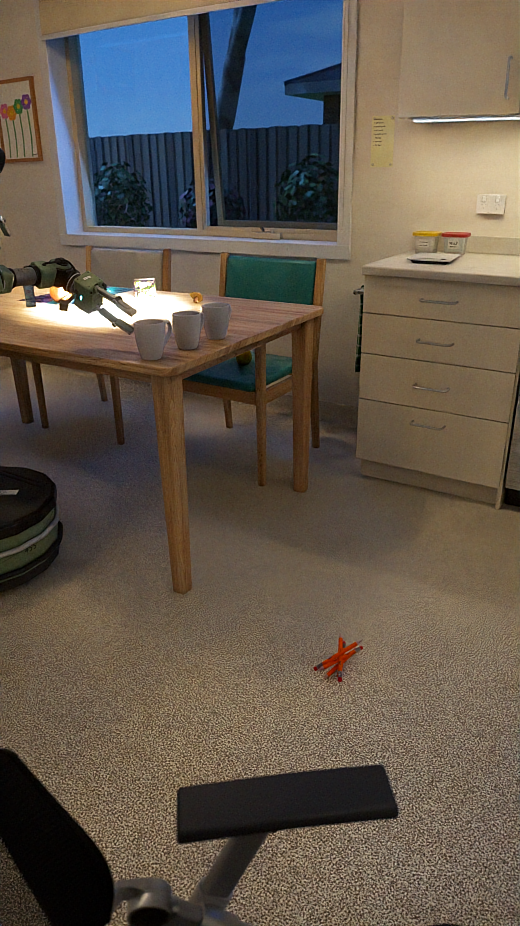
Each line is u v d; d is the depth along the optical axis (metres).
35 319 2.327
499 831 1.310
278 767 1.471
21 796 0.539
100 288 1.810
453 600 2.032
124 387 4.072
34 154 3.872
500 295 2.249
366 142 2.875
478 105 2.303
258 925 1.150
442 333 2.403
